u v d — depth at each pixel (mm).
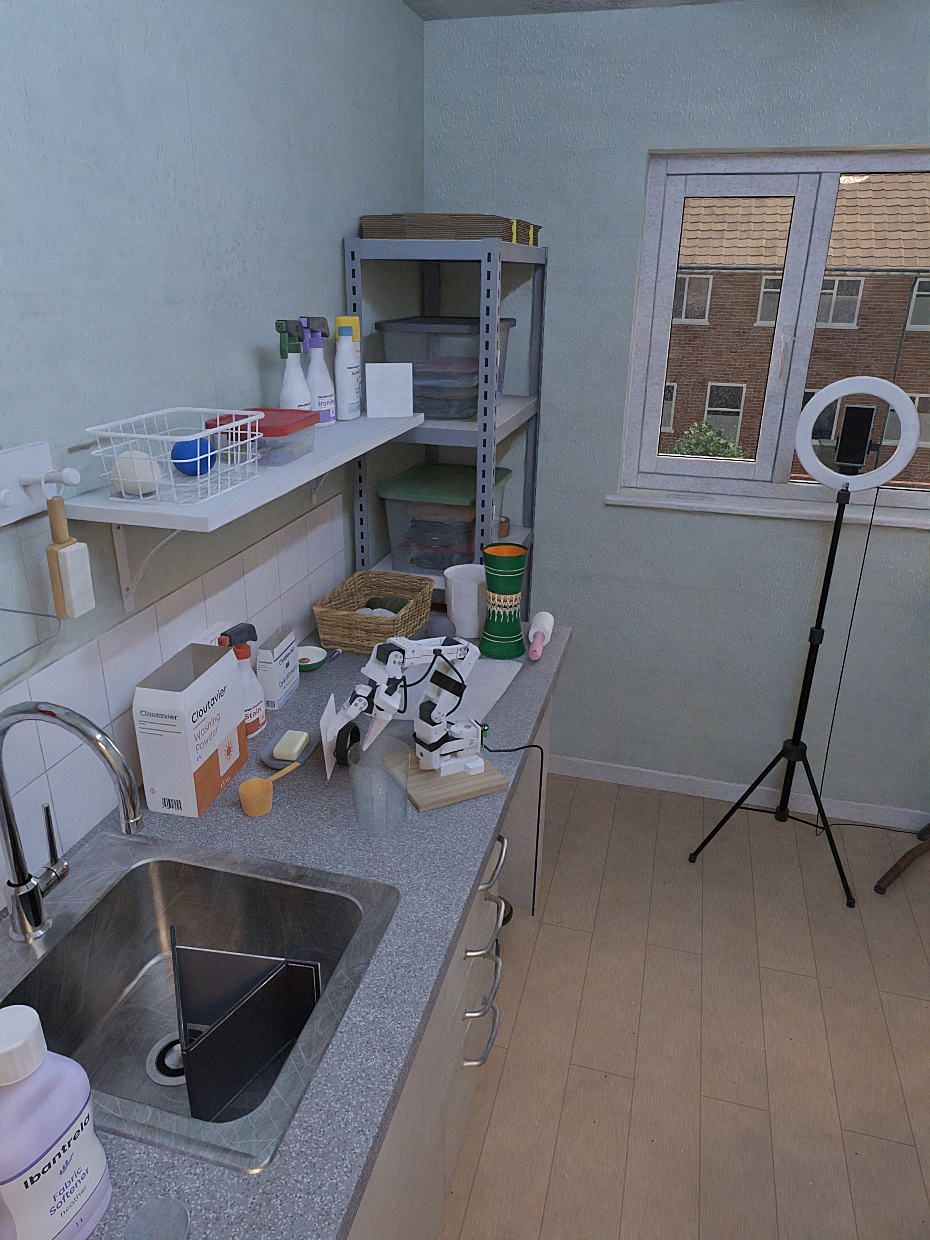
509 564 1863
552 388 2637
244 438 1395
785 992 2197
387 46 2131
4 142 1031
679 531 2698
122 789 975
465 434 2066
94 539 1273
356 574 2157
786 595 2683
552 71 2320
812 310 2470
